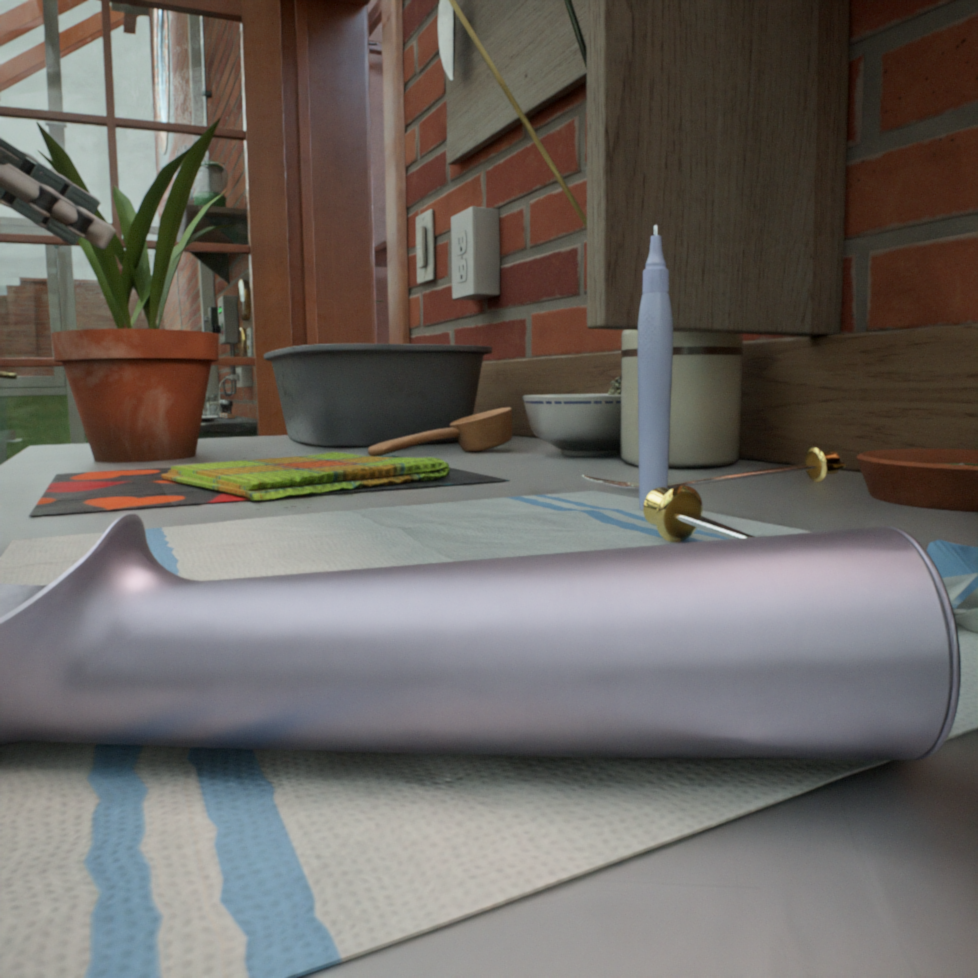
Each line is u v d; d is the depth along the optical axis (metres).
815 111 0.532
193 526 0.355
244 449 0.838
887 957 0.082
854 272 0.562
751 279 0.521
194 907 0.091
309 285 2.233
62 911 0.090
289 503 0.430
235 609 0.119
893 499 0.399
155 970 0.081
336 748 0.120
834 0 0.529
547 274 0.947
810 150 0.533
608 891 0.095
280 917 0.089
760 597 0.111
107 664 0.117
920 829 0.106
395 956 0.084
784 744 0.113
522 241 0.996
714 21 0.484
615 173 0.463
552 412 0.672
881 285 0.539
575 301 0.900
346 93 2.228
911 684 0.107
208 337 0.719
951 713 0.107
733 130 0.500
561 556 0.124
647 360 0.361
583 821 0.108
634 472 0.562
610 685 0.110
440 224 1.225
